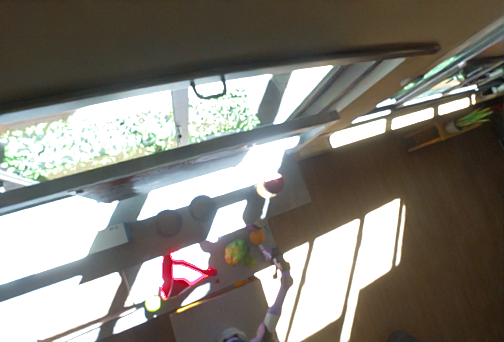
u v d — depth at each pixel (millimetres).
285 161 806
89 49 257
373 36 450
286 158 810
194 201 684
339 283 2217
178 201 677
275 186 612
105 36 250
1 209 339
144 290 1062
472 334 2503
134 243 616
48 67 258
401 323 2288
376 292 2300
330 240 2305
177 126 793
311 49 426
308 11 326
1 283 481
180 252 1150
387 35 463
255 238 1201
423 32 499
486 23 651
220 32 310
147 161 417
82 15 217
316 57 451
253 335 1134
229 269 1194
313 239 2259
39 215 477
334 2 324
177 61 335
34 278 530
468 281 2679
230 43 338
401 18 418
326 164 2514
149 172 418
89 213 603
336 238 2329
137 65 312
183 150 440
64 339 911
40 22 206
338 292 2191
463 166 3167
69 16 212
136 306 1035
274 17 316
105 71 300
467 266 2732
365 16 379
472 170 3206
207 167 543
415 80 884
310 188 2390
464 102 2238
